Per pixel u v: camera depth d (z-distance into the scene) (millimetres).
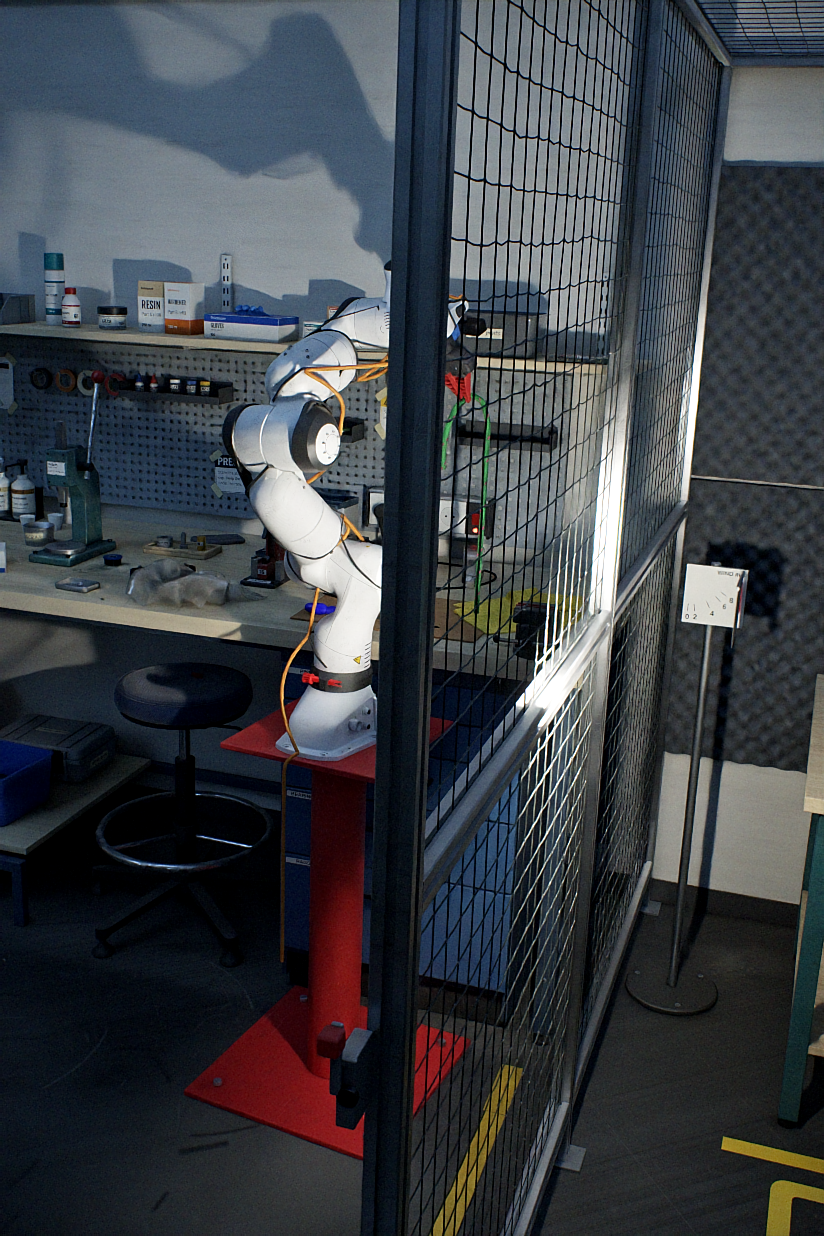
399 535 1132
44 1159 2477
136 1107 2633
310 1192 2418
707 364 3107
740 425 3124
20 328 3401
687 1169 2517
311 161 3312
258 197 3381
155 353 3560
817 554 3138
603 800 3434
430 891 1285
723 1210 2413
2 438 3786
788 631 3202
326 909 2613
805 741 3266
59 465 3195
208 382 3477
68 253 3595
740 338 3064
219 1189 2417
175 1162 2483
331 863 2582
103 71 3426
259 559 3126
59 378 3636
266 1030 2881
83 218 3554
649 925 3416
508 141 3145
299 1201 2395
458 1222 2358
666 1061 2848
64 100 3482
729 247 3026
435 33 1009
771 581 3179
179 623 2854
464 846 1396
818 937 2516
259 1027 2891
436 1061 2796
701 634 3278
